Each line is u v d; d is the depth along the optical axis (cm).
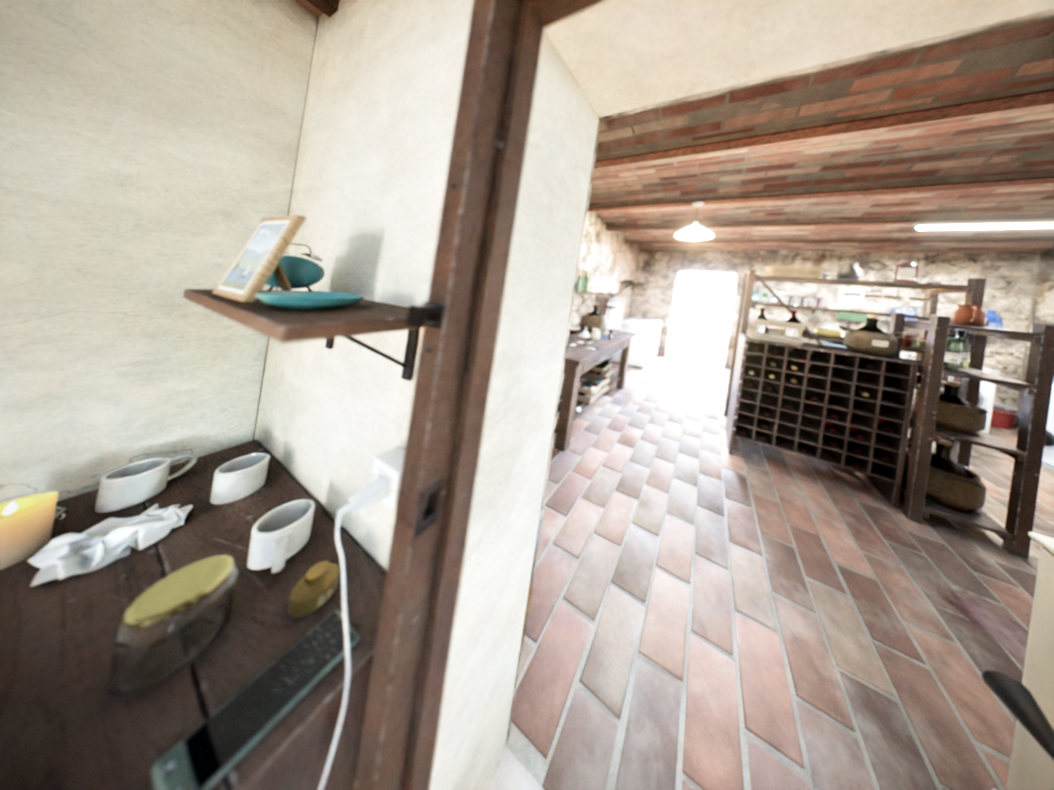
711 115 116.1
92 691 32.9
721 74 47.0
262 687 33.8
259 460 66.6
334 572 45.5
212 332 74.3
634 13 37.9
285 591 44.5
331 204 70.8
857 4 34.5
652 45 42.6
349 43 72.8
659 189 204.6
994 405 279.3
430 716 38.7
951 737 67.4
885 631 88.6
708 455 178.8
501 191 37.7
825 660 80.1
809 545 118.1
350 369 60.2
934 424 135.6
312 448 65.7
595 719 65.6
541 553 105.0
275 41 77.5
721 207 242.2
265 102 77.3
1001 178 136.7
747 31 39.1
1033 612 59.1
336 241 67.9
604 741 62.5
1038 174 131.5
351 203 65.7
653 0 36.0
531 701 67.6
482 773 53.6
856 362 156.4
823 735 66.1
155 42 61.8
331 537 54.0
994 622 93.8
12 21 49.5
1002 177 136.5
